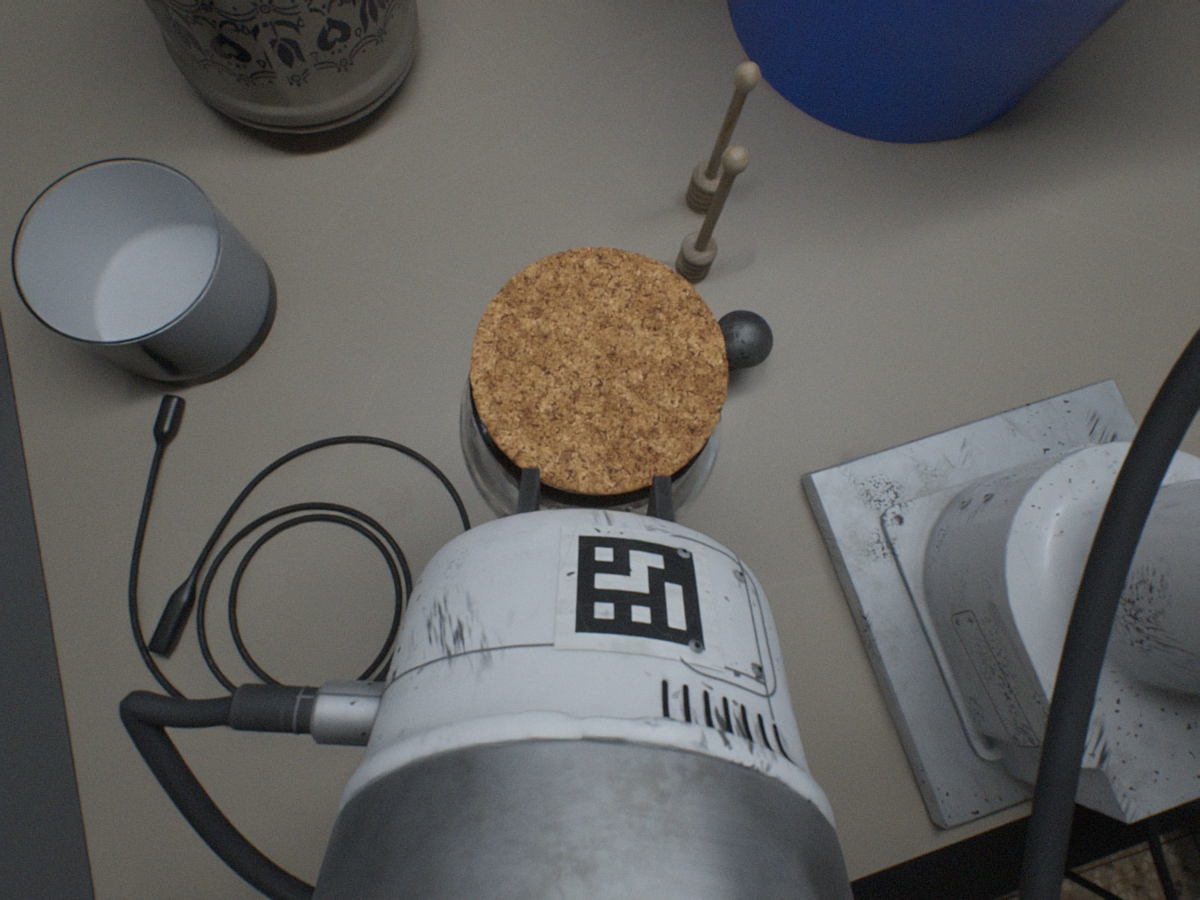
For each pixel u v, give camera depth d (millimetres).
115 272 395
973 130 438
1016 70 377
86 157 419
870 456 381
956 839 356
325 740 124
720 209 349
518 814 80
